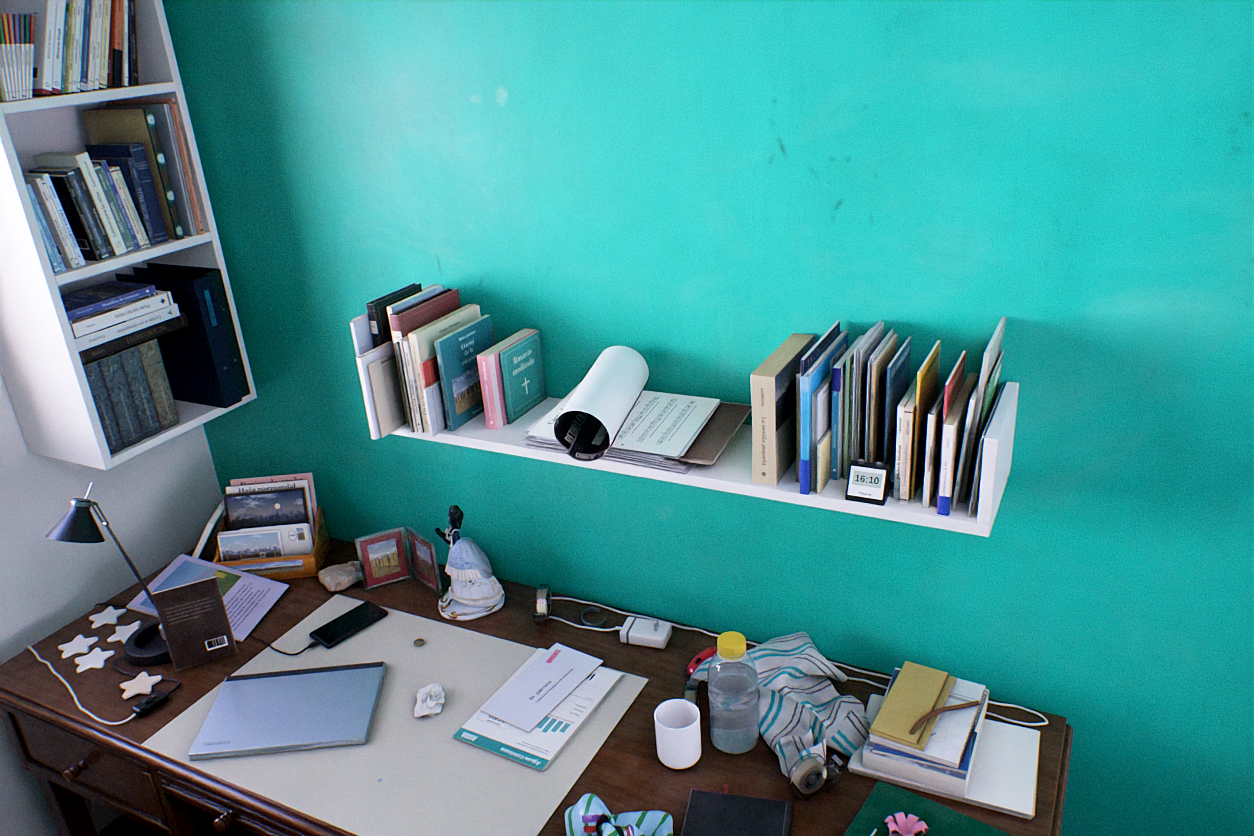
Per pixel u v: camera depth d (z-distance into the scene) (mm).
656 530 2016
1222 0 1239
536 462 2099
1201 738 1635
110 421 2081
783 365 1548
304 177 2094
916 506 1485
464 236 1953
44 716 1940
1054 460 1569
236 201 2221
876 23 1441
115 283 2179
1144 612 1597
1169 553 1540
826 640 1921
